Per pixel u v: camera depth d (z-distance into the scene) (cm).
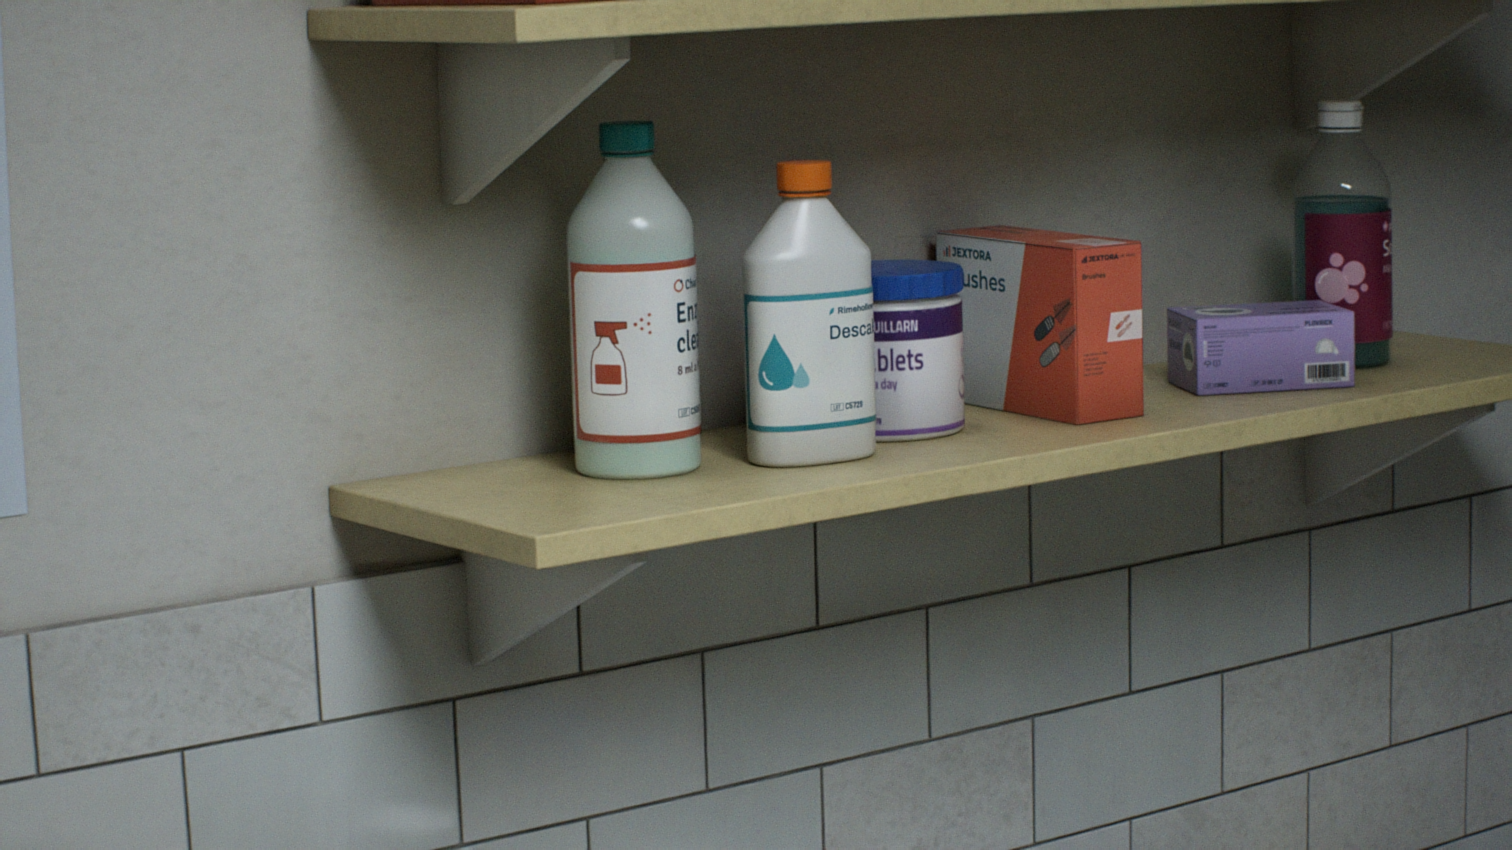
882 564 233.0
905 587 234.6
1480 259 270.8
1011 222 238.2
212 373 199.9
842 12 196.3
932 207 233.5
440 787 212.3
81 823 196.4
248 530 202.7
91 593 196.4
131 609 198.2
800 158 225.9
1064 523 243.3
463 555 211.8
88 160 193.1
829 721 231.7
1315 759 263.4
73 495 195.0
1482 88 268.8
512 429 213.9
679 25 189.1
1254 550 256.2
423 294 208.6
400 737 210.0
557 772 217.8
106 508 196.4
